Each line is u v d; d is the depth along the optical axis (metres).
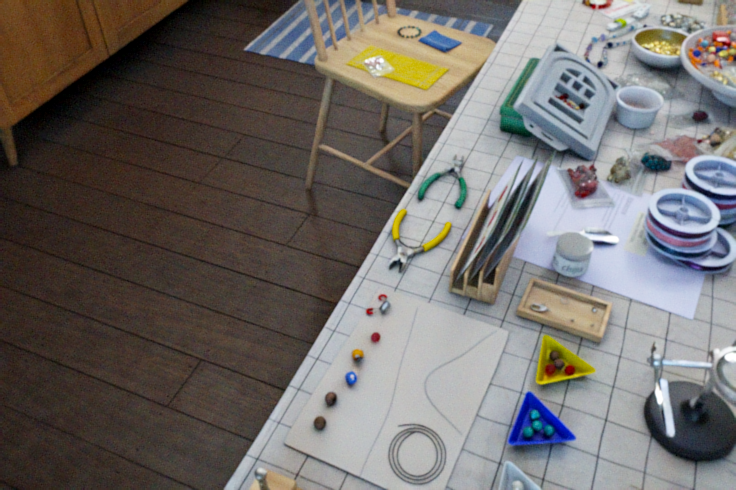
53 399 1.633
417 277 0.870
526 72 1.144
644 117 1.080
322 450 0.695
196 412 1.602
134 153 2.342
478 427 0.714
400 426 0.713
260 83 2.663
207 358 1.714
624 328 0.806
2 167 2.295
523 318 0.819
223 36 2.947
